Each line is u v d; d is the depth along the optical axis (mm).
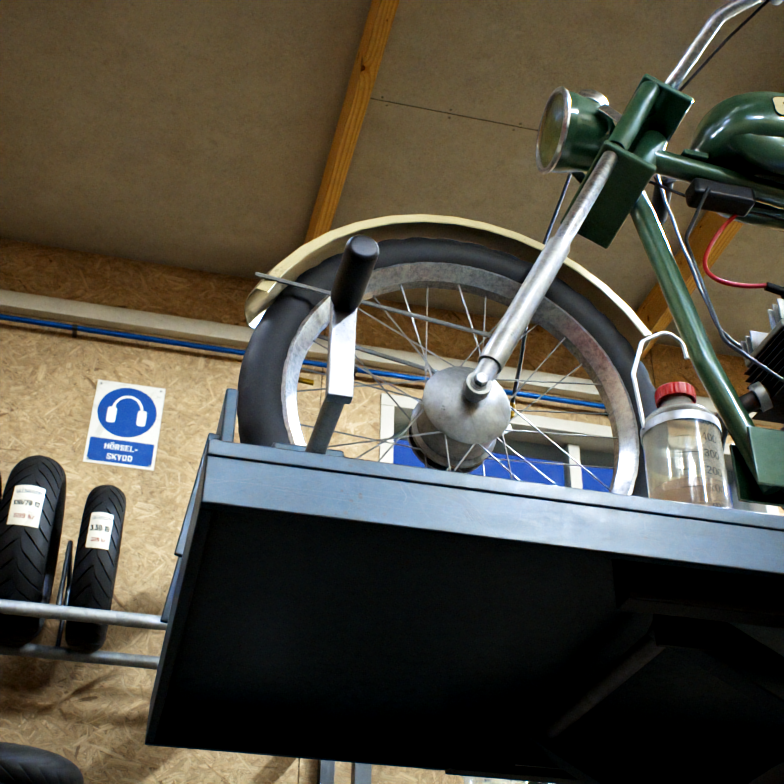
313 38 3150
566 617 1222
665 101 1771
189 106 3362
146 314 3785
